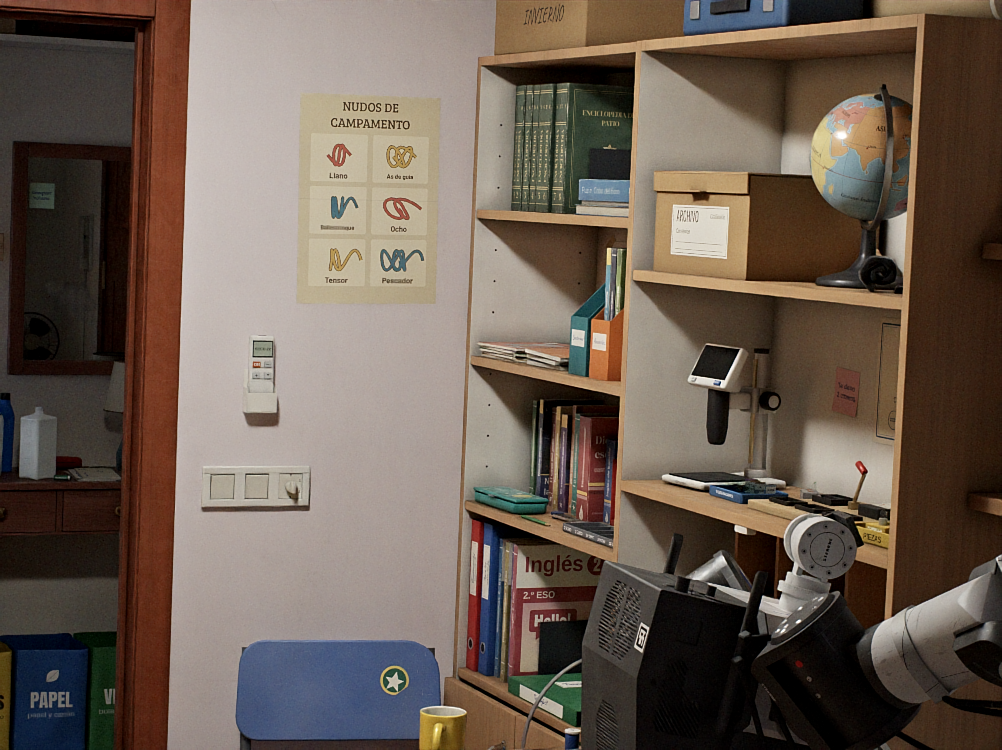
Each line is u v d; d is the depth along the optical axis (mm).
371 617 4829
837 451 4045
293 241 4691
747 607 2509
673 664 2529
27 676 6873
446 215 4817
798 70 4175
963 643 2237
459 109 4808
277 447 4716
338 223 4725
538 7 4547
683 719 2537
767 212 3813
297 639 4769
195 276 4618
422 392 4830
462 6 4791
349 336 4756
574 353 4426
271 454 4712
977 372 3378
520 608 4705
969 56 3326
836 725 2435
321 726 4688
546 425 4807
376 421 4795
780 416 4223
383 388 4795
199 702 4698
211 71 4595
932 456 3360
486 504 4782
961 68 3322
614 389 4215
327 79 4690
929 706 3396
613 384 4231
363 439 4788
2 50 7004
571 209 4595
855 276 3660
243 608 4717
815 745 2457
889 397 3895
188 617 4673
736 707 2536
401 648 4734
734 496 3910
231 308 4653
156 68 4542
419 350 4819
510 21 4660
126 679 4674
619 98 4615
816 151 3660
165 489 4622
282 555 4740
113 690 6988
